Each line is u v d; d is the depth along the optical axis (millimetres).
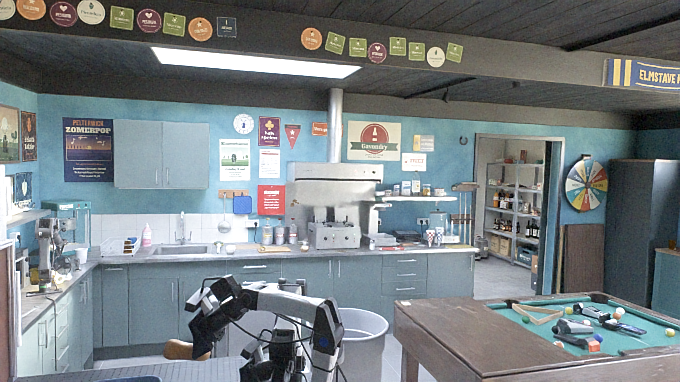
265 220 4493
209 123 4267
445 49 2344
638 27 2130
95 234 4052
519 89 4068
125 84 3988
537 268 5716
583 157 5545
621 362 2189
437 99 4884
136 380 1139
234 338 2616
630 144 5775
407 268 4347
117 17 1893
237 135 4350
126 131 3774
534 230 7386
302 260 4037
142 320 3685
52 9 1823
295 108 4442
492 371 1972
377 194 4813
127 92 3998
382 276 4277
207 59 3439
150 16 1928
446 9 1986
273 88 4365
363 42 2211
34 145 3783
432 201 5016
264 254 3928
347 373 2659
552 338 2541
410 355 2828
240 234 4426
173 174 3908
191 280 3773
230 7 2021
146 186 3853
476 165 5119
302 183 4571
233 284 1245
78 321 3165
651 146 5612
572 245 5495
